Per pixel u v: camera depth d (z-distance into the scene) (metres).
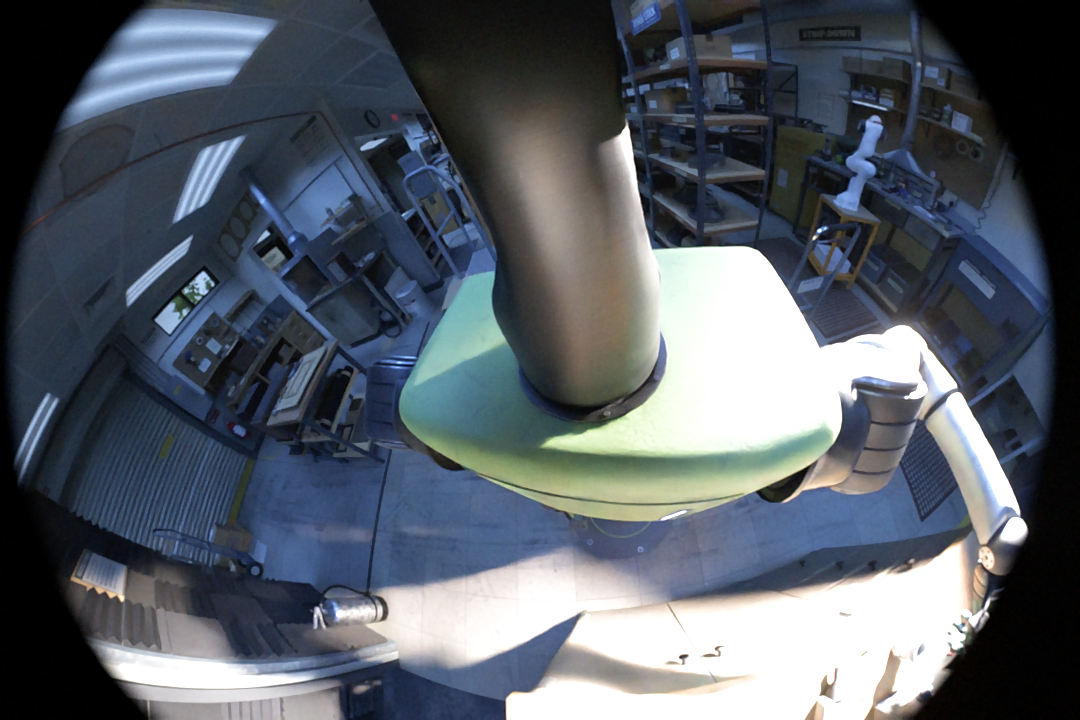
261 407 1.475
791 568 0.515
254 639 0.325
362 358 2.918
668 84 3.182
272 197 1.938
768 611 0.327
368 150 4.876
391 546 1.312
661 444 0.092
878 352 0.092
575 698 0.217
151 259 0.838
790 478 0.106
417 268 3.053
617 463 0.095
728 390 0.094
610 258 0.056
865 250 0.898
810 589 0.308
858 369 0.089
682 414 0.096
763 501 0.850
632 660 0.338
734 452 0.079
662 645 0.374
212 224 1.659
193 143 0.502
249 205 1.900
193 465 1.547
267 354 2.747
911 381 0.057
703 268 0.143
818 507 0.682
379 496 1.590
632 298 0.068
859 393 0.084
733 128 2.170
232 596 0.474
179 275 1.626
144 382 1.095
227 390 2.352
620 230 0.052
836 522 0.585
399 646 0.851
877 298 0.971
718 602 0.531
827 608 0.190
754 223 1.347
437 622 0.941
